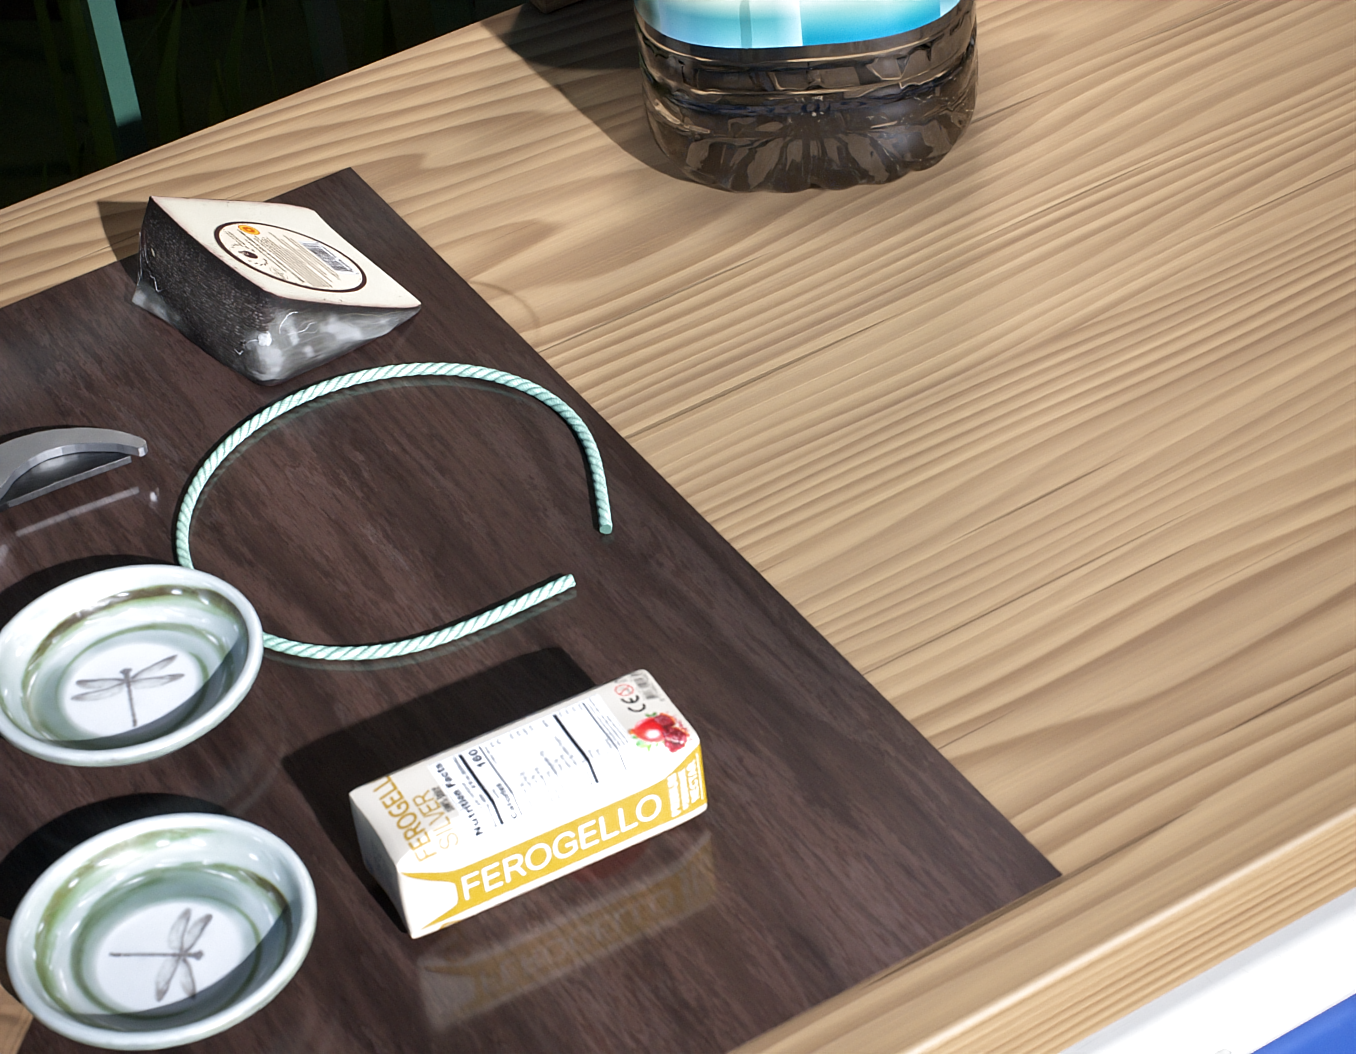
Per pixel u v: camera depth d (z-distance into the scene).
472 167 1.363
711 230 1.314
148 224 1.291
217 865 1.049
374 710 1.116
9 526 1.208
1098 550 1.148
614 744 1.033
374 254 1.319
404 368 1.253
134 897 1.045
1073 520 1.161
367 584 1.166
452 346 1.268
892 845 1.047
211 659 1.128
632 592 1.150
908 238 1.298
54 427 1.251
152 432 1.244
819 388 1.231
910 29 1.270
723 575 1.153
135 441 1.219
